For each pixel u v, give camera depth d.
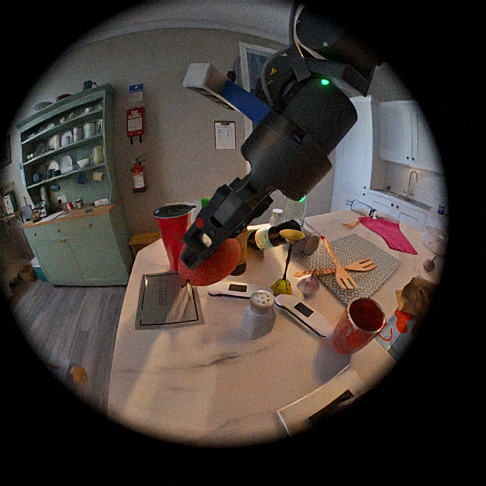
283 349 0.221
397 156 1.186
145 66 1.141
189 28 1.027
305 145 0.098
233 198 0.102
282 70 0.113
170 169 1.646
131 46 0.972
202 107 1.485
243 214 0.100
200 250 0.126
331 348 0.193
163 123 1.455
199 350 0.234
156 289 0.384
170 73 1.251
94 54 0.863
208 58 1.260
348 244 0.503
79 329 0.892
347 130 0.096
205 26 1.040
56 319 0.884
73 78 0.905
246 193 0.120
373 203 1.555
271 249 0.545
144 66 1.138
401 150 1.103
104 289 1.444
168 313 0.314
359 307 0.196
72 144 1.048
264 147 0.112
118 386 0.138
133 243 1.541
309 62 0.082
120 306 1.265
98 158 1.213
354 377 0.115
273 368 0.188
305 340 0.228
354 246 0.484
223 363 0.208
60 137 1.019
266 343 0.239
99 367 0.640
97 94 0.947
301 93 0.098
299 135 0.121
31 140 0.854
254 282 0.405
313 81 0.088
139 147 1.481
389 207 1.300
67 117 1.058
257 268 0.458
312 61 0.079
